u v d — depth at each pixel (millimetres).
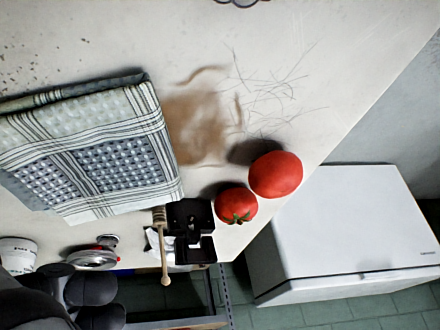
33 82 212
